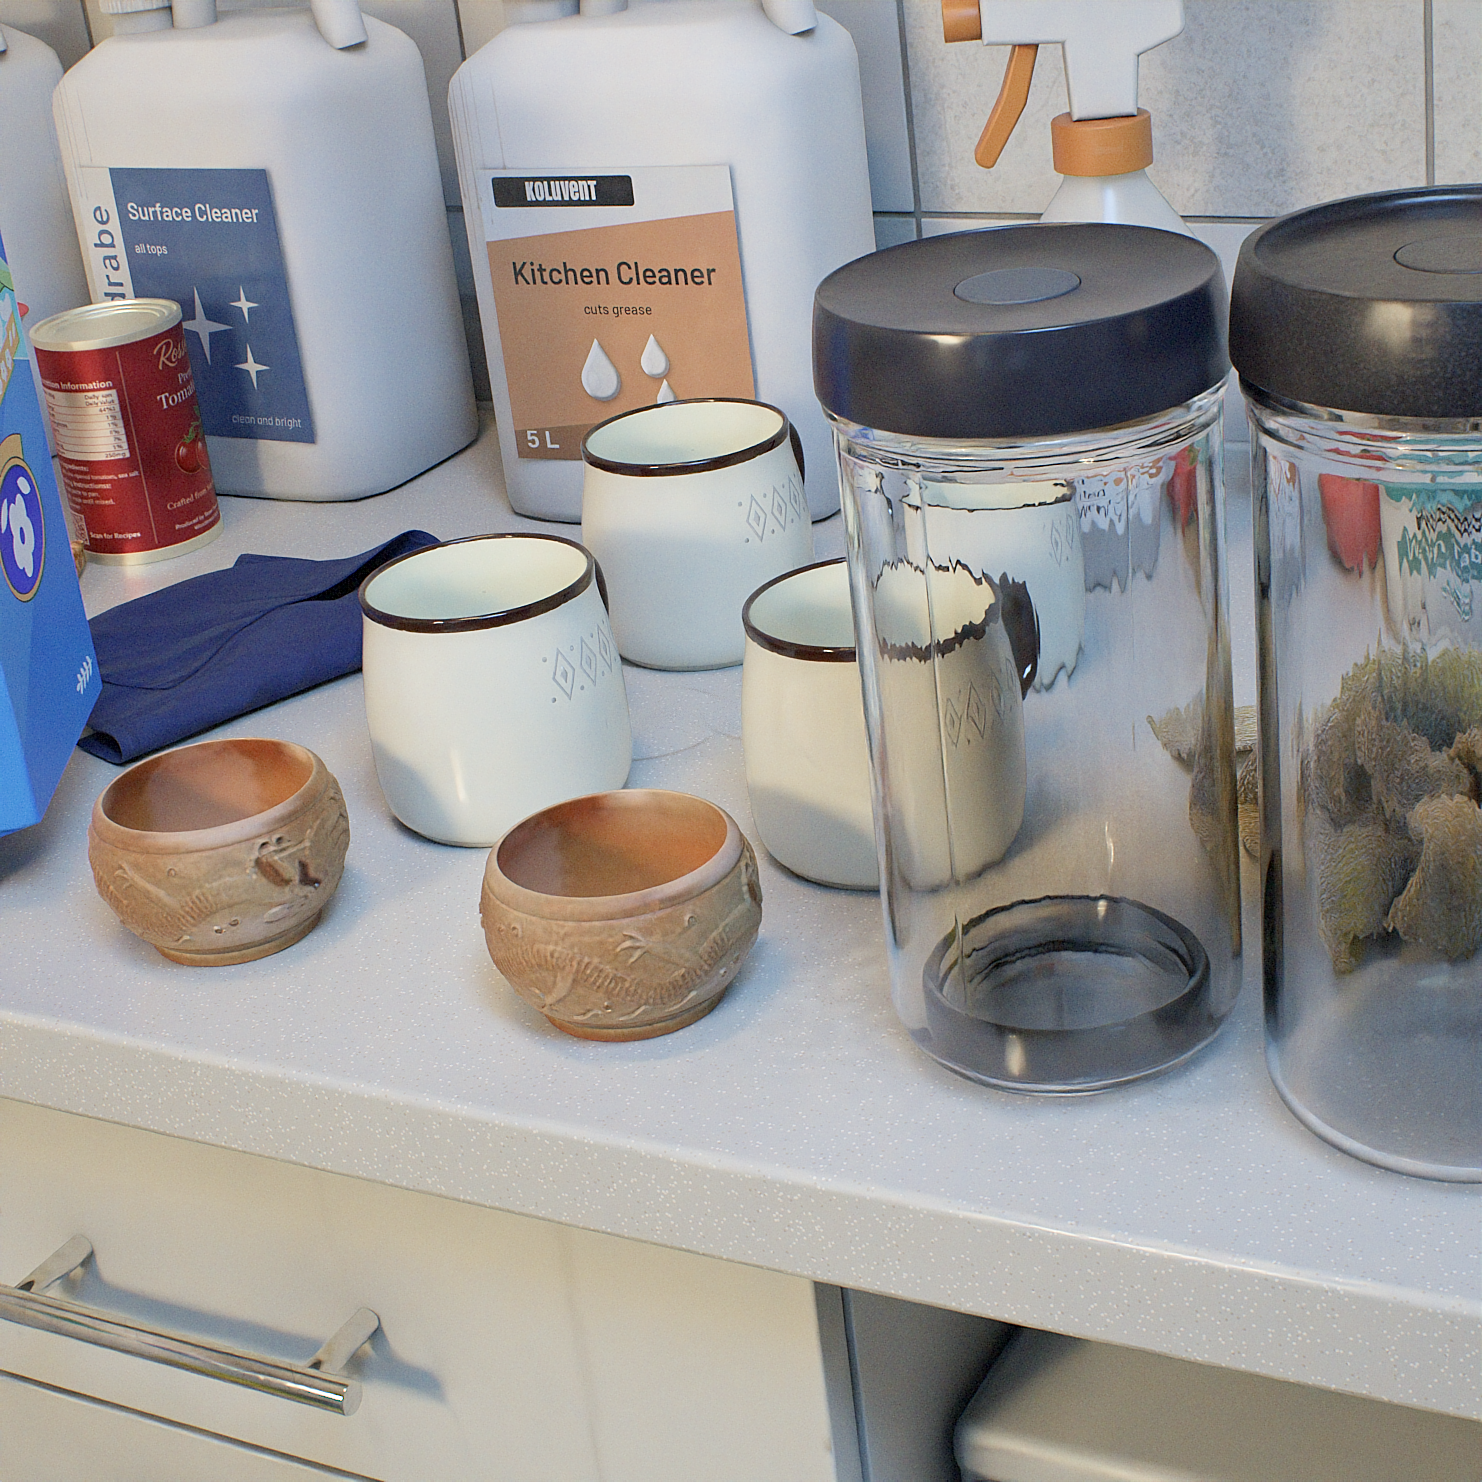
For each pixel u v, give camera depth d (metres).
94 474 1.261
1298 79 1.168
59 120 1.313
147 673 1.130
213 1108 0.849
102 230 1.320
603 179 1.170
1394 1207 0.697
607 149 1.163
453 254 1.420
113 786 0.908
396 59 1.291
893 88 1.260
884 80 1.261
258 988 0.877
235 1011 0.864
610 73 1.152
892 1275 0.742
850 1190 0.737
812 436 1.202
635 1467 0.867
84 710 1.009
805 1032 0.813
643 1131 0.772
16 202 1.402
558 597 0.926
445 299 1.347
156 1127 0.867
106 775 1.051
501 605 1.002
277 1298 0.917
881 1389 0.844
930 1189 0.729
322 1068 0.825
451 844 0.958
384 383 1.312
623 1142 0.771
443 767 0.934
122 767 1.056
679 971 0.797
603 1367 0.853
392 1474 0.929
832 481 1.216
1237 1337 0.694
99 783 1.044
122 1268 0.952
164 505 1.271
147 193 1.295
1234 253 1.216
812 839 0.883
